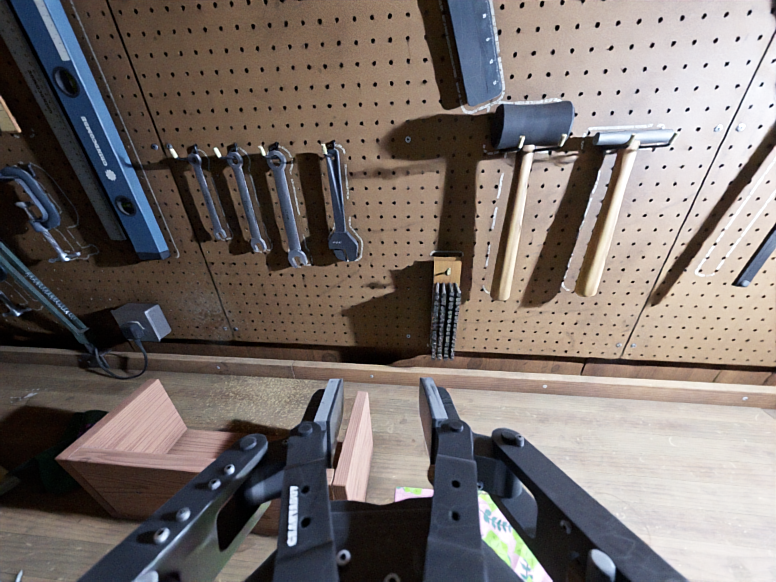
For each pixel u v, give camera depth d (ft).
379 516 0.236
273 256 1.868
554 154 1.425
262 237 1.811
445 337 1.801
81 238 1.956
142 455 1.190
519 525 0.289
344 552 0.205
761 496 1.437
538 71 1.278
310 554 0.185
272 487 0.309
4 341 2.684
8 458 1.720
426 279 1.833
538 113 1.191
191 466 1.143
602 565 0.200
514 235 1.478
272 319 2.126
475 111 1.373
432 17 1.229
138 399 1.480
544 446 1.692
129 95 1.499
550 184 1.492
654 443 1.694
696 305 1.738
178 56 1.393
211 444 1.698
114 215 1.797
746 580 1.170
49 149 1.682
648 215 1.516
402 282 1.862
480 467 0.321
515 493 0.317
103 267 2.055
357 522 0.231
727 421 1.816
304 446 0.311
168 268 2.001
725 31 1.161
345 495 1.092
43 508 1.472
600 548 0.211
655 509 1.394
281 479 0.312
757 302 1.682
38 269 2.126
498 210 1.582
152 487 1.225
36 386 2.248
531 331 1.940
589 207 1.527
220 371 2.288
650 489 1.474
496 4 1.189
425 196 1.586
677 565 1.212
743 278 1.431
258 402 2.041
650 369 2.082
